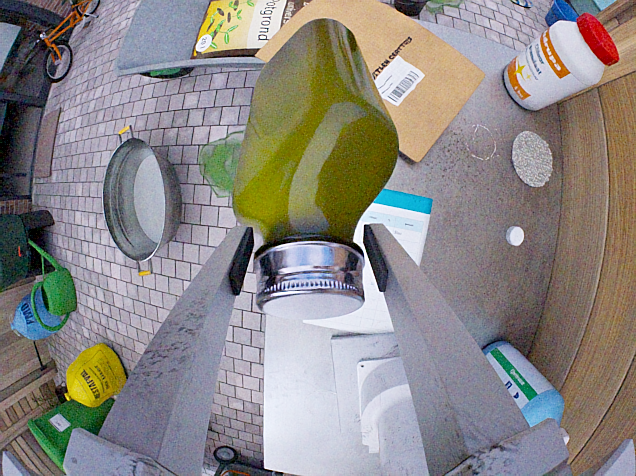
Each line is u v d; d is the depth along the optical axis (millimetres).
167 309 1436
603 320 210
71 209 1462
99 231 1438
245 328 1390
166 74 1188
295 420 441
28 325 1194
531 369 278
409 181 373
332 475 455
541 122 332
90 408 1375
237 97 1249
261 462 1525
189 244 1365
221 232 1336
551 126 330
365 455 438
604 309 213
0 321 1057
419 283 72
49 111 1416
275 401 439
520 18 979
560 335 305
